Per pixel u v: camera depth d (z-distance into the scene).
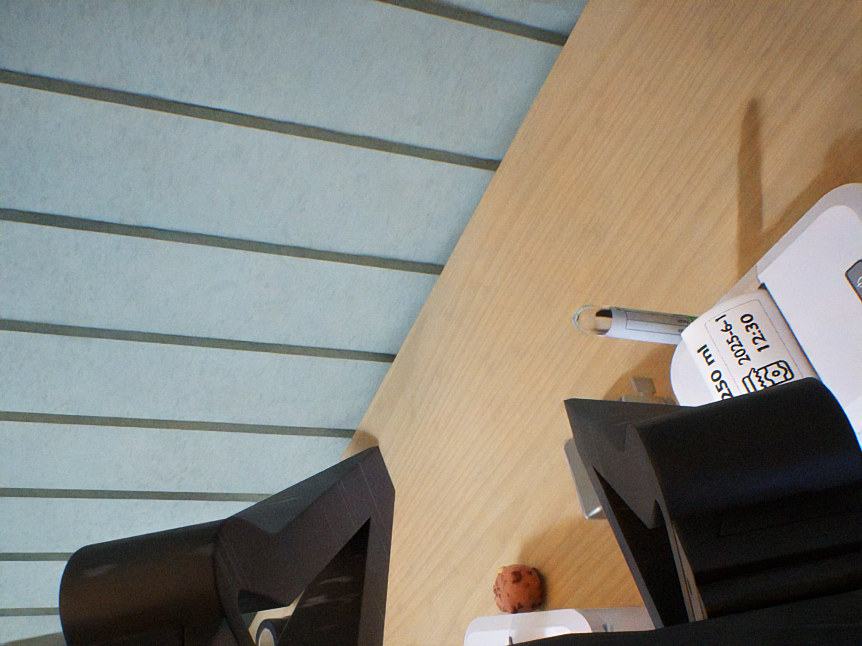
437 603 0.687
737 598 0.095
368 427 0.780
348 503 0.167
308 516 0.150
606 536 0.536
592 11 0.552
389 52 0.562
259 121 0.581
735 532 0.103
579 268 0.559
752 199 0.453
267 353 0.723
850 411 0.346
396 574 0.738
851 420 0.347
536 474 0.591
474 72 0.585
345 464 0.178
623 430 0.143
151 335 0.690
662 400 0.490
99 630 0.122
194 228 0.631
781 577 0.095
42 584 0.878
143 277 0.643
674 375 0.421
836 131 0.415
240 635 0.122
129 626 0.121
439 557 0.686
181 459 0.792
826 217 0.355
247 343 0.718
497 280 0.629
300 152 0.598
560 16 0.577
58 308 0.646
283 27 0.535
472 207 0.663
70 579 0.124
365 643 0.160
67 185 0.578
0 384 0.684
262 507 0.158
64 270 0.624
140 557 0.123
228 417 0.777
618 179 0.531
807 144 0.427
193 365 0.714
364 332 0.730
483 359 0.641
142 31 0.519
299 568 0.142
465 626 0.656
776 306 0.374
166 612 0.120
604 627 0.479
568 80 0.569
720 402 0.113
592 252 0.549
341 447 0.829
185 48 0.531
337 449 0.830
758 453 0.107
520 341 0.607
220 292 0.668
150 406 0.736
